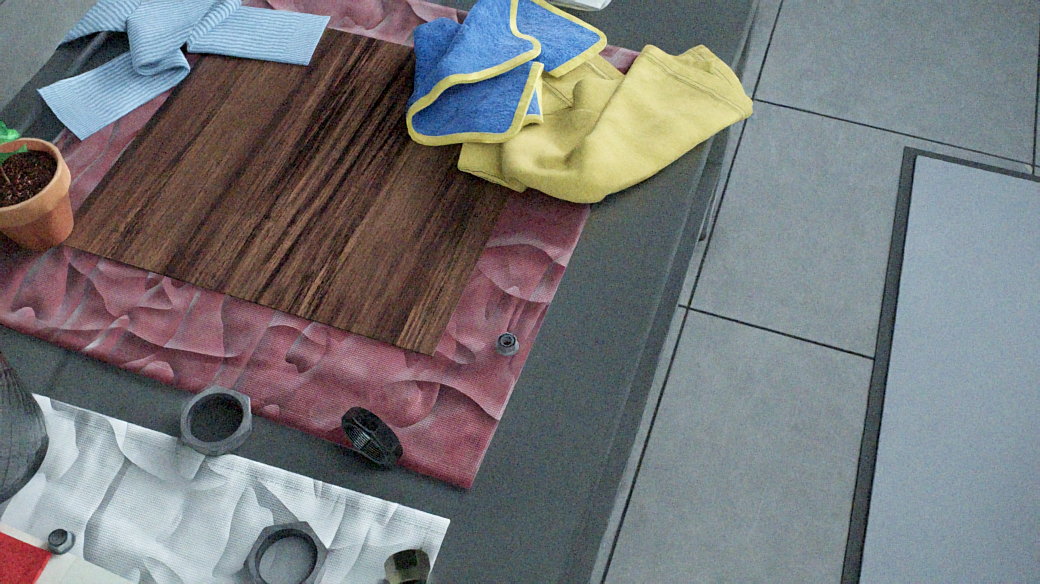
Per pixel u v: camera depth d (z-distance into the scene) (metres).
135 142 0.940
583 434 0.758
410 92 0.978
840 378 1.794
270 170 0.917
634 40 1.028
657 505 1.651
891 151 2.129
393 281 0.841
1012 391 1.765
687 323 1.867
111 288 0.840
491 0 0.983
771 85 2.253
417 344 0.803
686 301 1.897
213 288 0.837
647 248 0.865
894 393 1.764
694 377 1.797
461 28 0.955
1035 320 1.856
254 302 0.829
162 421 0.766
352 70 0.998
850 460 1.697
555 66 0.979
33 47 2.345
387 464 0.723
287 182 0.908
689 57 1.008
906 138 2.152
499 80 0.953
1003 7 2.419
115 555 0.700
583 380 0.787
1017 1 2.433
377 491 0.731
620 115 0.930
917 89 2.245
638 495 1.661
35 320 0.819
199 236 0.871
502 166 0.890
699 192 1.765
